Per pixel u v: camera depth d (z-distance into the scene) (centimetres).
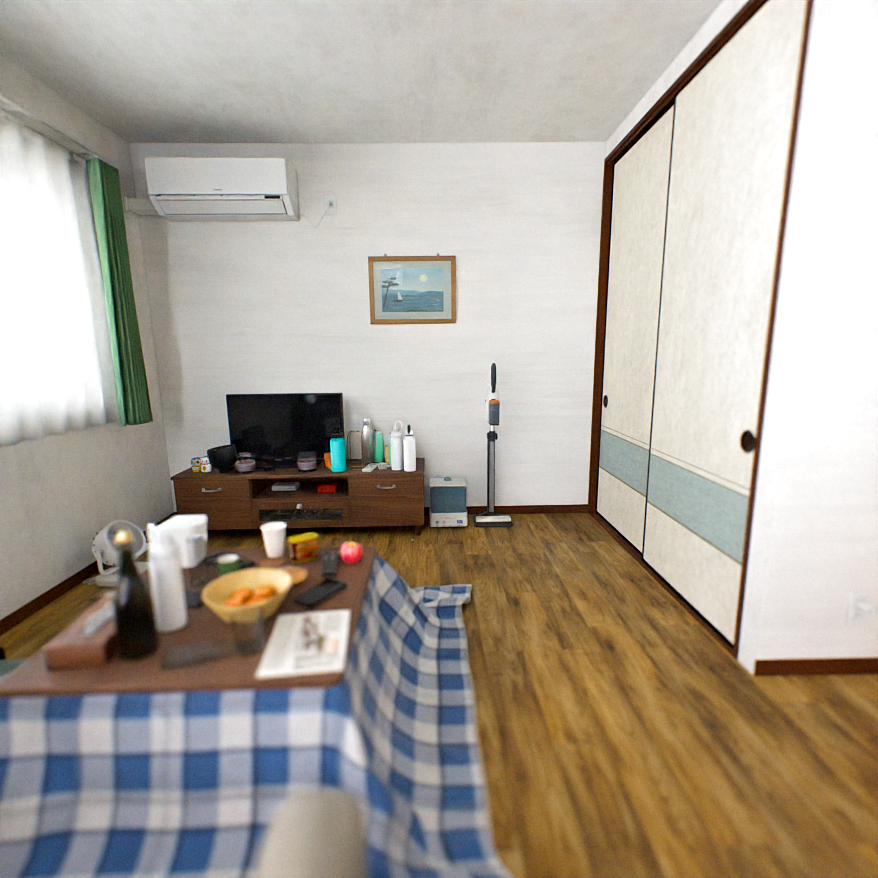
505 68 224.0
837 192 143.5
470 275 315.8
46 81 231.9
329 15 188.1
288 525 299.7
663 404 237.9
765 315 165.6
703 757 137.9
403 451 318.1
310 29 195.9
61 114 243.5
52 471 232.7
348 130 283.4
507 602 223.5
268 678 114.1
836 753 139.1
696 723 150.3
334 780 112.7
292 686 113.0
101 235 247.4
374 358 324.2
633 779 131.0
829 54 136.8
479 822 114.8
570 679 170.7
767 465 162.7
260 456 314.4
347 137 292.4
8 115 207.3
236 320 317.9
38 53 210.8
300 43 204.6
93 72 224.6
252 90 240.1
